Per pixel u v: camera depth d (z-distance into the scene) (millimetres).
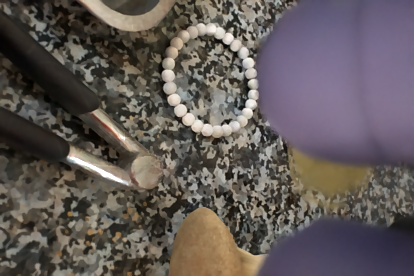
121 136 181
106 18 178
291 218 261
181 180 219
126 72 208
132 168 178
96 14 176
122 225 198
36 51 160
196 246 179
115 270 194
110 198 196
